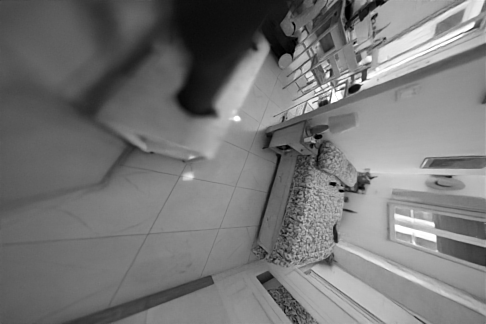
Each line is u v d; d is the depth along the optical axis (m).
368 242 2.699
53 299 0.563
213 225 1.071
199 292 0.857
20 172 0.227
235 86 0.473
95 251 0.644
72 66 0.206
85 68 0.229
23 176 0.235
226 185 1.161
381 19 2.237
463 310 1.411
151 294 0.788
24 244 0.520
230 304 0.844
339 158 1.263
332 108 0.919
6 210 0.235
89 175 0.442
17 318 0.508
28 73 0.164
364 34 2.476
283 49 1.551
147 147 0.624
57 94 0.208
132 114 0.283
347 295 1.668
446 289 1.701
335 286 1.794
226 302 0.851
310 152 1.219
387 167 1.796
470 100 0.640
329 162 1.172
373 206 2.893
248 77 0.518
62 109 0.228
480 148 0.979
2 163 0.195
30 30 0.146
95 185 0.513
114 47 0.256
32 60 0.161
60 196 0.353
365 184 3.188
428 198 2.285
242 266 1.260
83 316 0.616
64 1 0.159
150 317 0.659
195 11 0.099
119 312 0.662
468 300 1.543
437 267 2.009
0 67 0.141
